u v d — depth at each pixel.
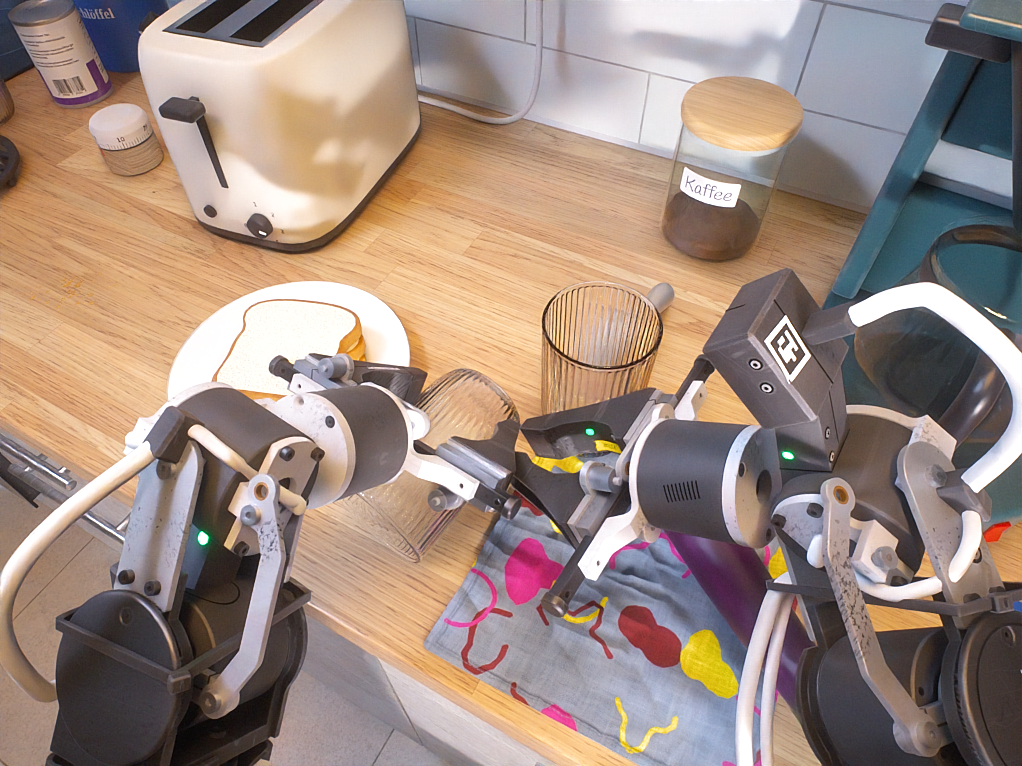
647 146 0.783
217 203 0.656
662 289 0.605
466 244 0.687
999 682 0.218
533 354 0.593
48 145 0.817
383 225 0.708
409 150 0.794
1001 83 0.415
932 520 0.241
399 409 0.360
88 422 0.555
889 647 0.253
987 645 0.222
